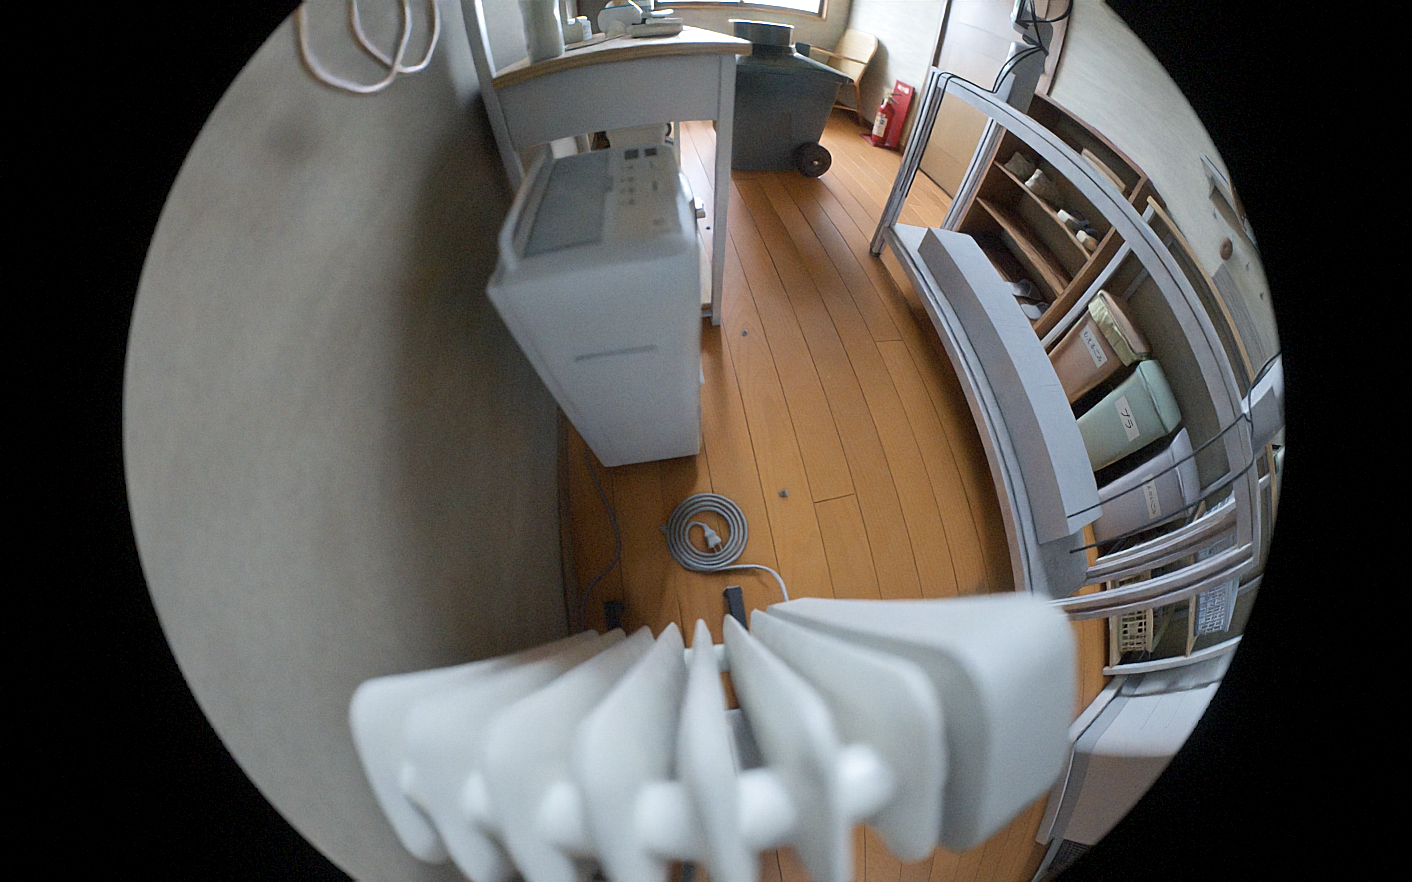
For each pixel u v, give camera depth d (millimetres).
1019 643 94
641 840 77
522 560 473
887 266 1098
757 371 890
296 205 102
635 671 212
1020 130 349
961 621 137
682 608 651
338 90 69
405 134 209
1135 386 487
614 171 383
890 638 165
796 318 973
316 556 132
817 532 718
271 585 82
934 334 966
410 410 278
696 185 1305
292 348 129
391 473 239
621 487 760
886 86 1475
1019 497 585
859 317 981
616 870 57
